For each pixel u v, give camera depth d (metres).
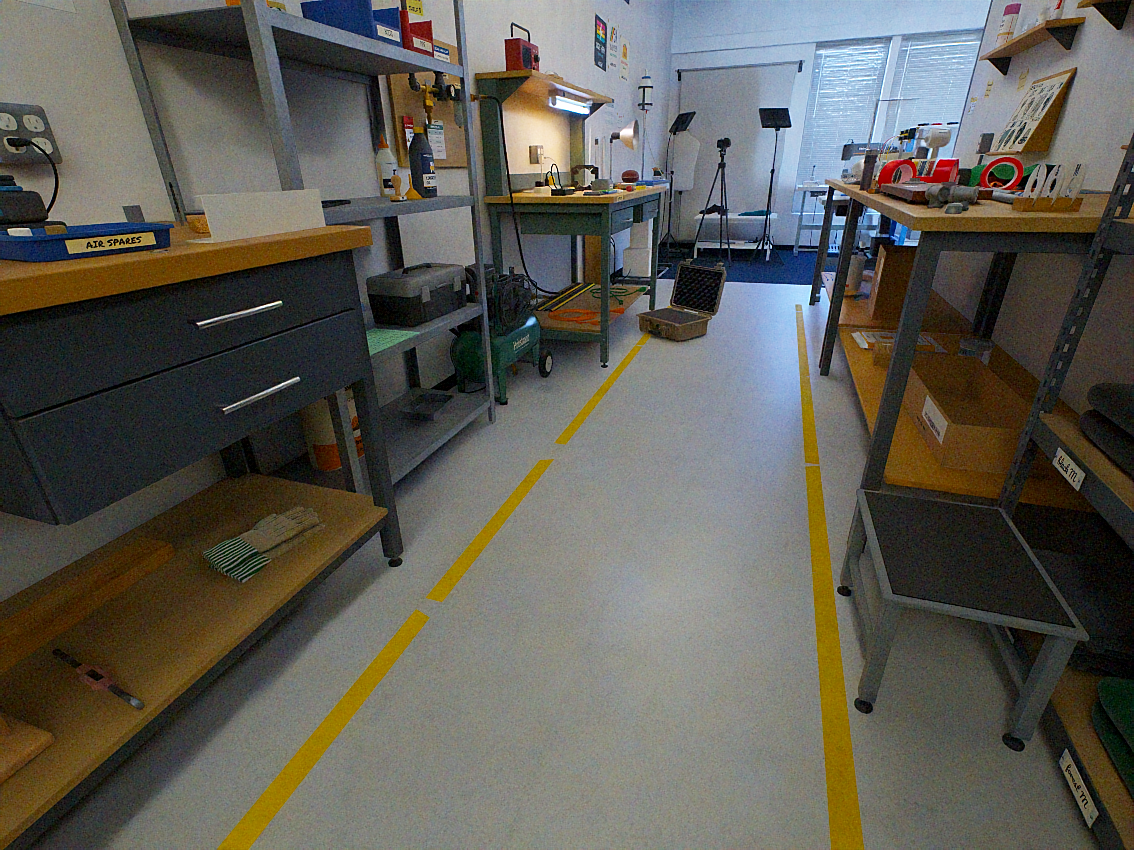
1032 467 1.468
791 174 6.837
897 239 6.357
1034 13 2.754
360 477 1.648
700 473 2.027
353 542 1.376
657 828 0.947
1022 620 0.961
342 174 1.978
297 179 1.303
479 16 2.682
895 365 1.373
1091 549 1.603
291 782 1.028
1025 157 2.615
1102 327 1.841
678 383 2.869
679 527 1.727
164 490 1.516
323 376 1.190
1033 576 1.057
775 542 1.651
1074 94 2.245
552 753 1.069
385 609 1.426
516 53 2.666
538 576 1.530
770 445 2.220
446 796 1.000
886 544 1.150
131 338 0.822
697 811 0.970
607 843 0.927
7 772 0.835
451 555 1.620
